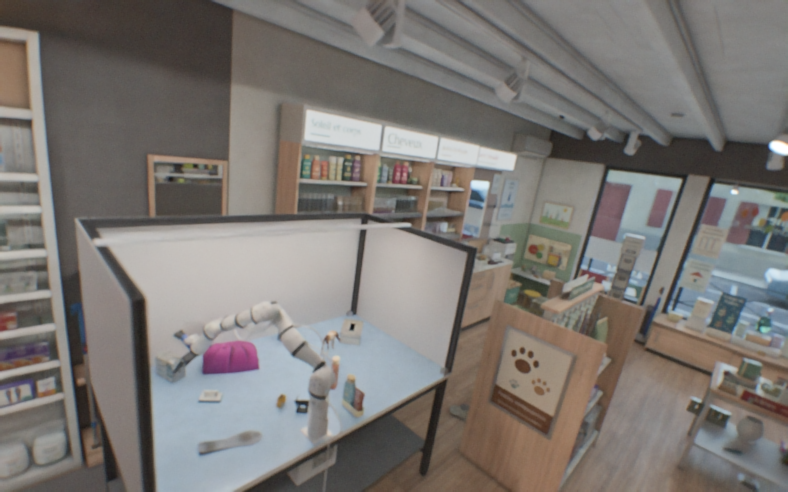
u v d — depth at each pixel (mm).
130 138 2189
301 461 1661
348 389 1913
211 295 2179
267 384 2051
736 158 4607
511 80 1924
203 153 2498
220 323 1844
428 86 3822
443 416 3280
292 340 1704
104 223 1685
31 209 1822
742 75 2194
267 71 2638
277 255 2417
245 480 1463
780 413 2577
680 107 3275
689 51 1893
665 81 2579
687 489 2836
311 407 1680
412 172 3935
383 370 2345
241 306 2339
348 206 3224
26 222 1954
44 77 1857
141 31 2079
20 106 1812
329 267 2761
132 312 987
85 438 2384
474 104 4459
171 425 1675
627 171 5558
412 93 3693
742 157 4567
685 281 5175
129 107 2143
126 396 1139
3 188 1854
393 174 3621
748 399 2700
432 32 2159
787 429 3773
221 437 1651
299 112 2608
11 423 2148
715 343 4607
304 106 2564
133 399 1058
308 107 2587
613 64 2388
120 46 2034
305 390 2049
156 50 2154
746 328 4624
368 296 2936
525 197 6173
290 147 2733
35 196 1952
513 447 2557
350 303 3031
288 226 2413
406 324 2675
